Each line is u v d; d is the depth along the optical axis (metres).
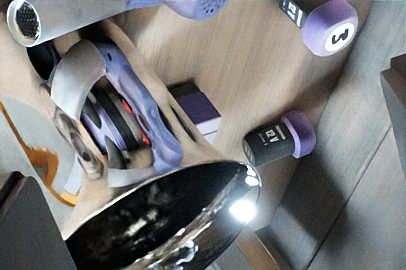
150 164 0.510
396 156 0.994
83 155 0.524
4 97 0.567
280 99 0.990
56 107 0.547
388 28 0.938
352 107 1.041
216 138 0.973
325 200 1.154
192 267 0.659
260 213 1.238
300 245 1.246
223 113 0.936
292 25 0.875
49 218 0.109
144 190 0.687
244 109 0.958
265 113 0.996
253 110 0.972
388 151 1.005
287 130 1.003
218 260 1.106
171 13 0.740
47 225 0.107
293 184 1.214
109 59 0.583
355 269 1.139
